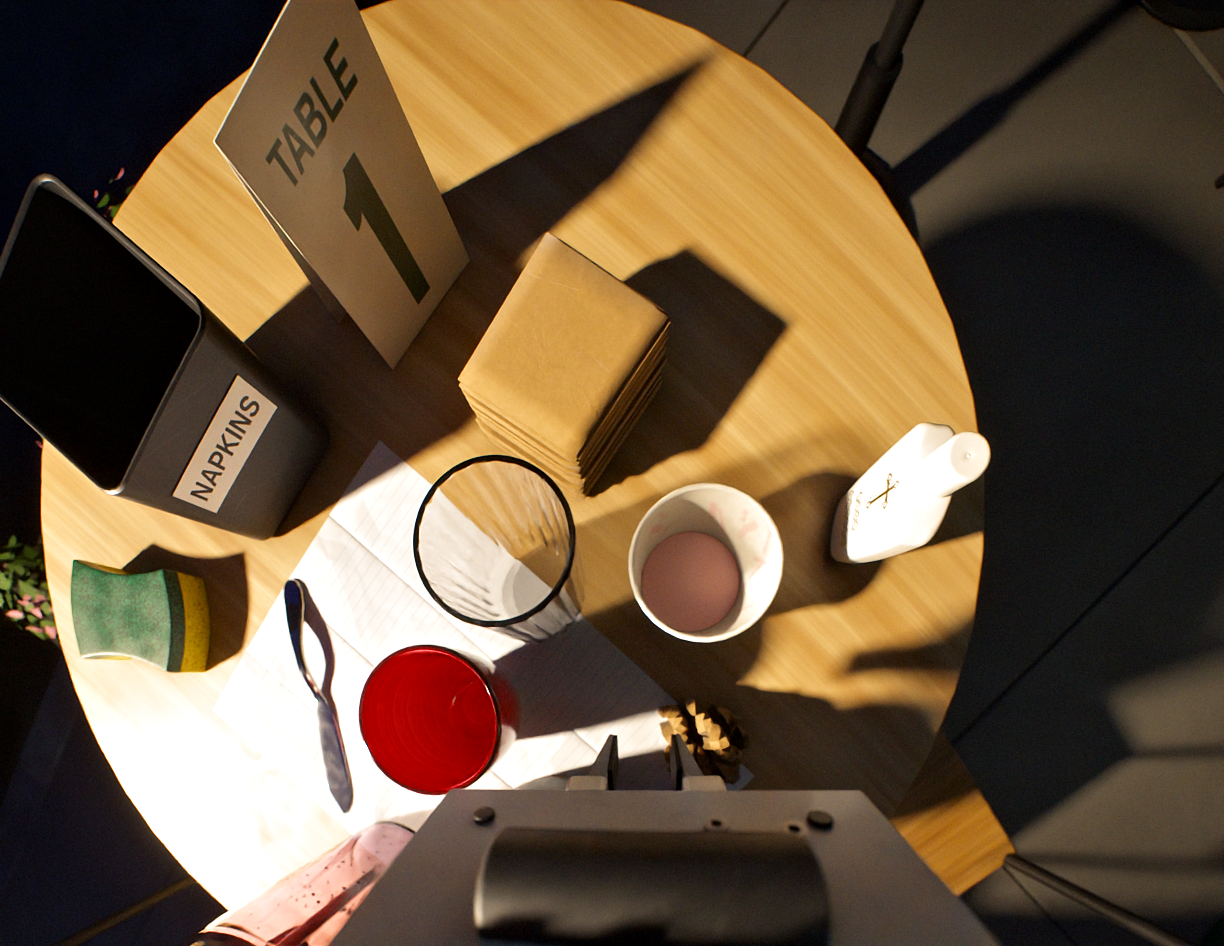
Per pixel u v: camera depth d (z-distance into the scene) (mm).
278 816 285
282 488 222
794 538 223
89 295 166
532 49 182
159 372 204
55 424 167
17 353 161
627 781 259
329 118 136
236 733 275
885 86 479
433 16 181
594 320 171
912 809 524
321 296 196
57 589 264
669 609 230
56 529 255
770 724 245
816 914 59
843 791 101
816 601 229
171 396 150
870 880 73
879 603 226
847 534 201
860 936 62
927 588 222
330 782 274
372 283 184
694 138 185
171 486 173
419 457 229
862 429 208
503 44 182
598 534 231
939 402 202
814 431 210
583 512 229
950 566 218
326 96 132
